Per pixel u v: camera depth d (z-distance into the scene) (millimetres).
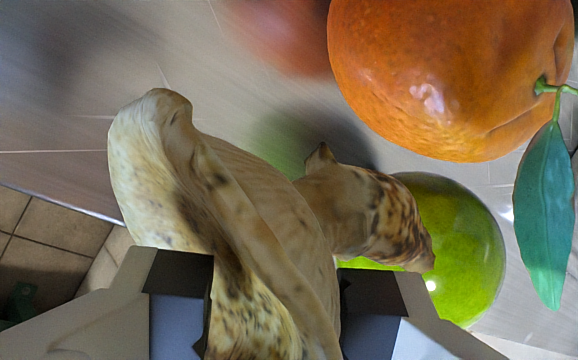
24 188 140
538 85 138
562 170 132
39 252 1153
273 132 180
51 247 1166
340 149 201
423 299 92
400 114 144
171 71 149
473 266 173
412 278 99
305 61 174
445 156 152
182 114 80
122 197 113
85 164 147
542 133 135
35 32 124
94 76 137
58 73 132
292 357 87
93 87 139
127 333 82
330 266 87
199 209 98
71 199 149
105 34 134
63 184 146
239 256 94
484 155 148
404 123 146
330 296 80
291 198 89
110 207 158
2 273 1121
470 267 173
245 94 167
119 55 139
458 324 180
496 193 283
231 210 71
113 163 108
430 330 84
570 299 452
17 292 1155
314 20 169
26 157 136
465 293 173
